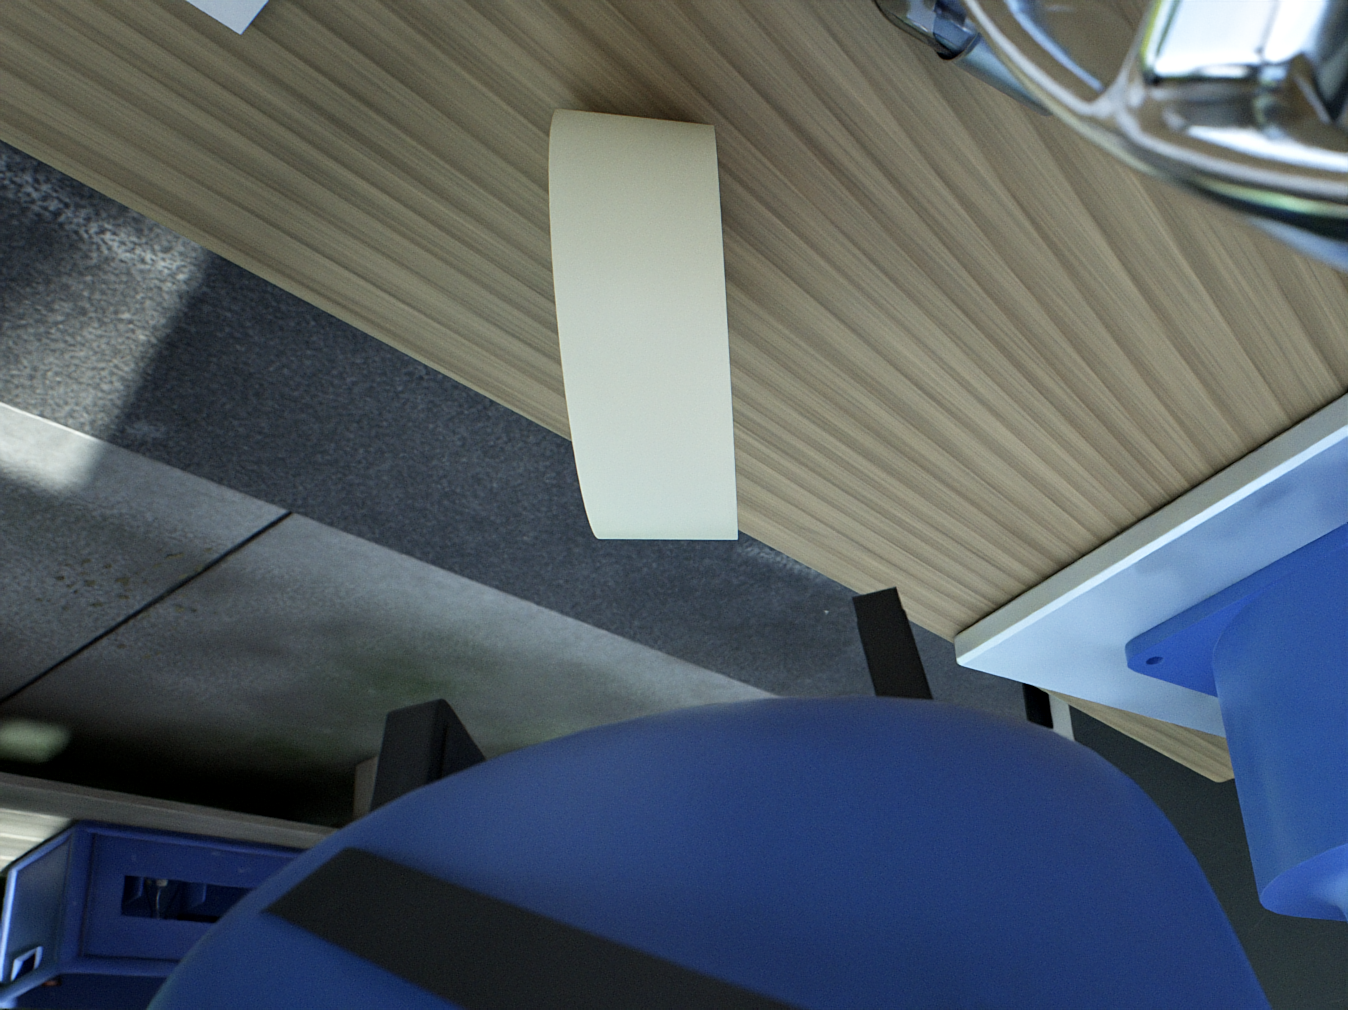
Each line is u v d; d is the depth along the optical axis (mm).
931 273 197
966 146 175
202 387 1386
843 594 2085
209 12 138
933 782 69
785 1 150
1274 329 225
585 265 136
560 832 63
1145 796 84
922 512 265
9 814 1957
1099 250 198
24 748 2142
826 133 169
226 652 1944
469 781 69
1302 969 493
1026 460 252
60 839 2029
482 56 150
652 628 2091
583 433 143
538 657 2127
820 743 70
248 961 63
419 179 165
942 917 61
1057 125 174
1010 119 171
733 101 162
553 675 2200
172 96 149
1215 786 530
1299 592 287
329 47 146
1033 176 182
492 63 151
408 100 154
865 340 210
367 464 1560
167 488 1544
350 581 1809
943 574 293
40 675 1934
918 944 59
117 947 2005
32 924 2038
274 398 1421
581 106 159
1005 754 74
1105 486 267
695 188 141
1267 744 294
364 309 185
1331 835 273
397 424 1497
